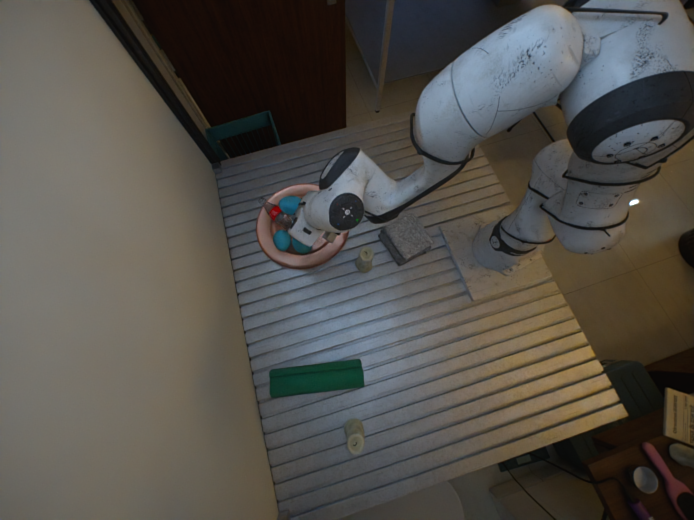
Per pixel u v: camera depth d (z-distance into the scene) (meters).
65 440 0.270
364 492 0.721
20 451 0.232
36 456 0.242
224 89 1.480
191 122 0.842
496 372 0.795
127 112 0.557
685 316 1.645
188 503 0.407
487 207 0.956
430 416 0.766
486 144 2.064
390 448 0.745
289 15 1.247
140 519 0.323
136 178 0.523
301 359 0.834
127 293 0.413
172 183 0.665
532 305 0.850
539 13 0.270
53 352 0.283
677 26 0.252
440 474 0.723
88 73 0.469
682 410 0.795
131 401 0.362
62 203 0.346
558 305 0.859
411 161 1.023
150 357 0.422
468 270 0.872
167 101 0.758
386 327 0.843
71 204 0.359
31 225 0.299
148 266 0.482
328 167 0.550
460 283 0.878
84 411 0.297
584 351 0.805
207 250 0.757
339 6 1.268
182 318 0.540
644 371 1.389
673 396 0.807
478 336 0.827
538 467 1.437
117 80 0.553
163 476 0.377
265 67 1.432
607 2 0.283
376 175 0.542
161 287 0.502
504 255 0.791
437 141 0.380
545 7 0.271
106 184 0.436
